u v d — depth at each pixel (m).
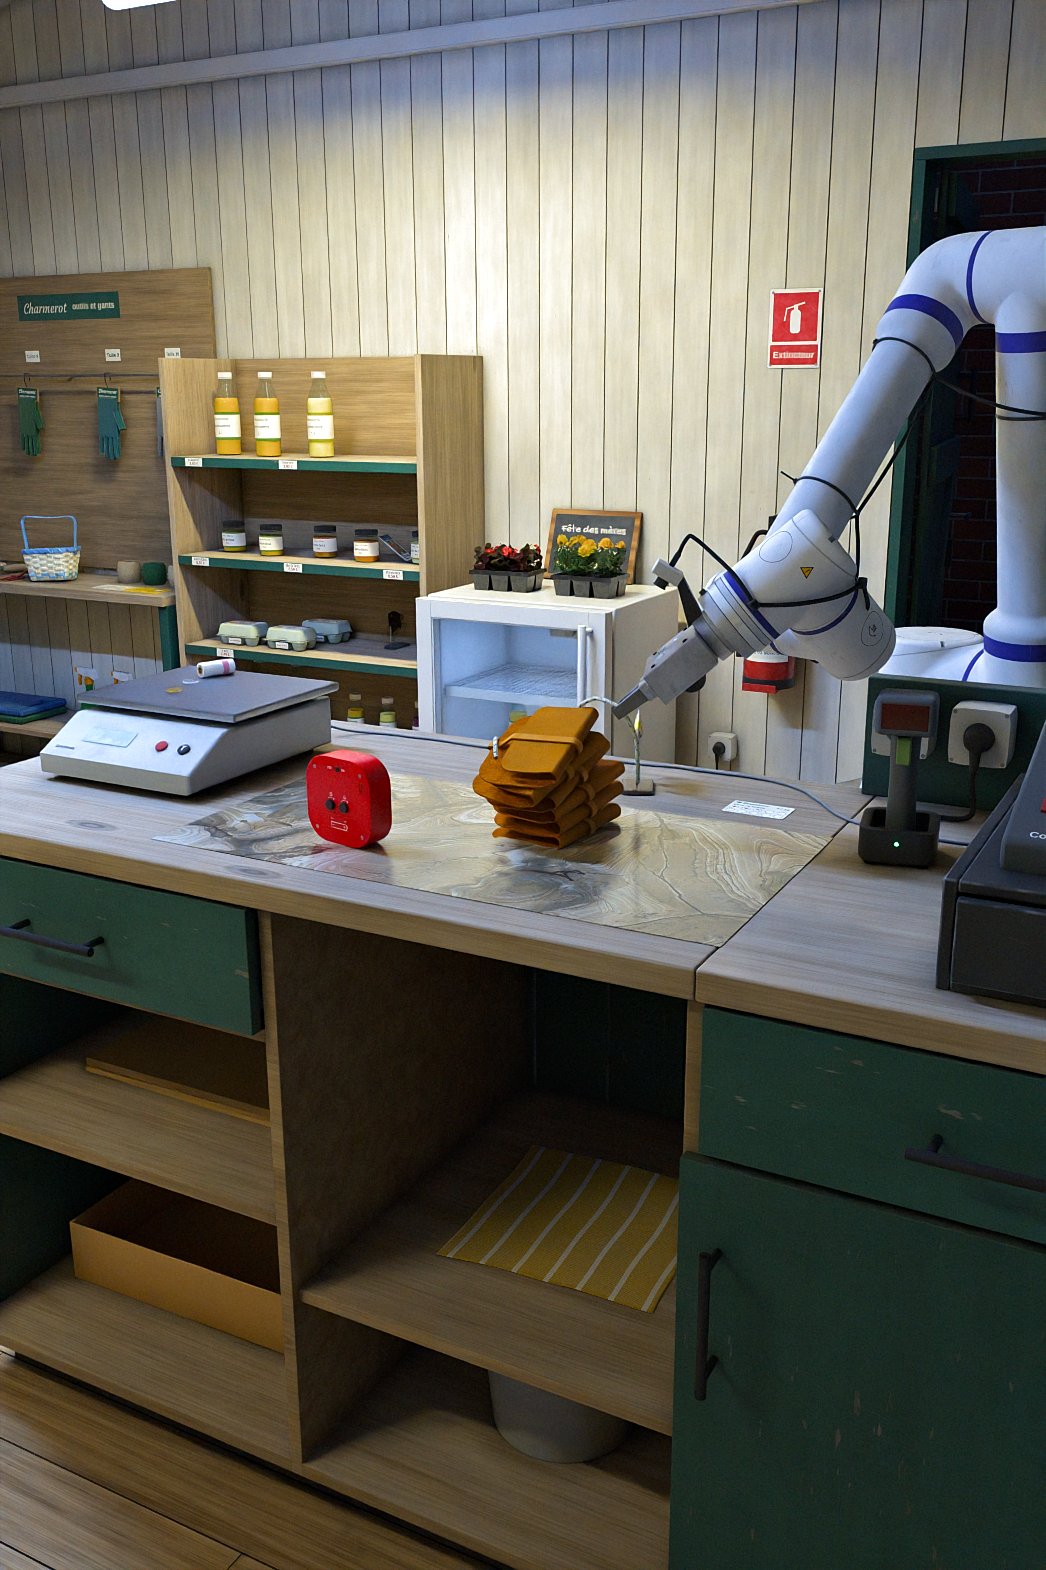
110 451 5.058
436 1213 1.945
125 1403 2.094
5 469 5.420
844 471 1.841
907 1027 1.270
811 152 3.760
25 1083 2.103
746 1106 1.373
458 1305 1.750
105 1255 2.186
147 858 1.684
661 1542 1.718
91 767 1.970
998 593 2.030
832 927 1.462
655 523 4.229
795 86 3.738
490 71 4.129
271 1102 1.708
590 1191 1.994
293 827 1.796
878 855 1.640
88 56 4.793
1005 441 1.923
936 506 4.301
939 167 4.948
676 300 4.032
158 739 1.966
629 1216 1.934
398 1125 1.954
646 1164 2.064
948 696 1.844
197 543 4.752
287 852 1.701
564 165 4.092
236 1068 2.089
